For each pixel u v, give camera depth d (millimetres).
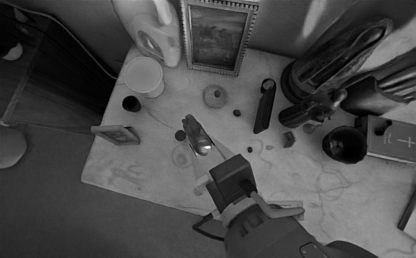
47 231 1170
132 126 473
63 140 1285
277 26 434
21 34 585
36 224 1178
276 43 491
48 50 617
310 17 387
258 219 187
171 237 1158
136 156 458
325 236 418
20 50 568
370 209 428
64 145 1278
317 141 461
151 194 440
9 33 552
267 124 391
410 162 431
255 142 462
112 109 482
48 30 596
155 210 1190
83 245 1152
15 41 580
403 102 357
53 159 1259
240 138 464
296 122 422
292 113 408
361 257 154
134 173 450
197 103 483
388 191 436
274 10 393
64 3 550
